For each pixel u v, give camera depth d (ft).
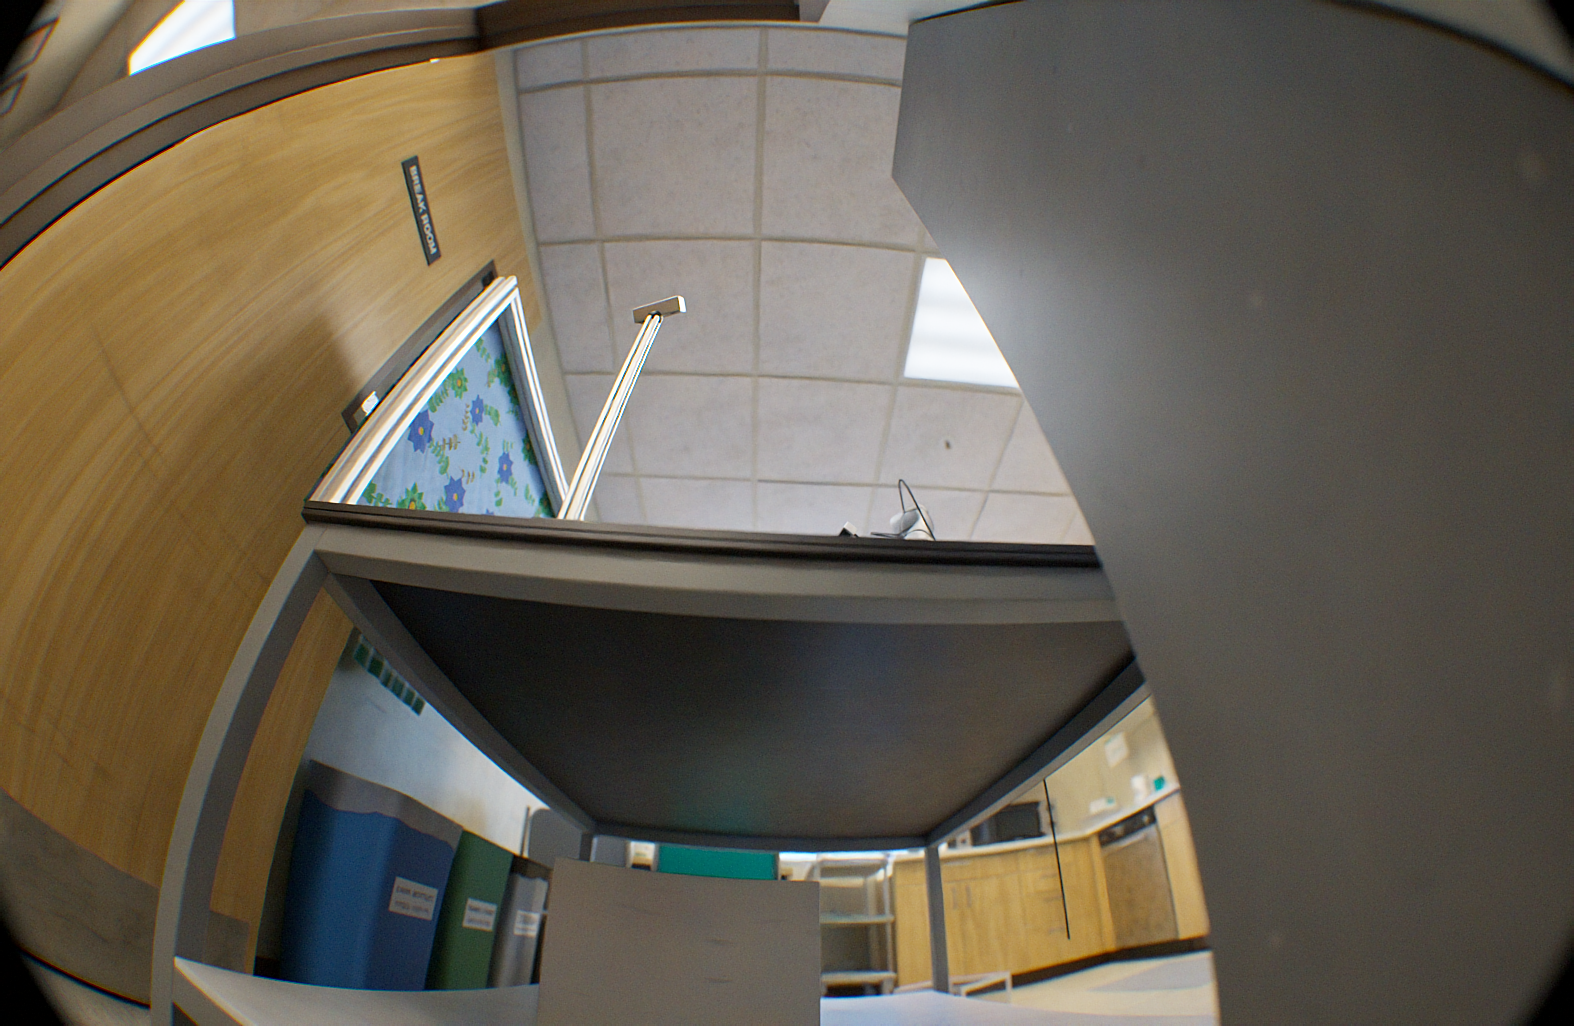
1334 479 0.513
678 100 4.949
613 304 6.763
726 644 2.050
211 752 0.895
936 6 1.997
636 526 1.670
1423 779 0.281
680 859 5.282
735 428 8.262
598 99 4.857
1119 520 1.095
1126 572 1.055
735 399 7.886
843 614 1.648
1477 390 0.260
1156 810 7.028
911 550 1.684
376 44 2.079
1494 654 0.220
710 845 4.833
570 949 1.847
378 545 1.552
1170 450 0.916
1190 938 5.366
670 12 3.343
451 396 2.716
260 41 1.178
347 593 1.695
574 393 7.759
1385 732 0.365
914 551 1.682
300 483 2.256
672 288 6.636
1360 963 0.246
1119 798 10.582
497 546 1.608
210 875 0.695
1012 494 9.216
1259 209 0.601
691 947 1.945
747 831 4.699
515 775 3.282
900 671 2.210
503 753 3.032
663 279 6.542
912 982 7.058
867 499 9.321
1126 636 2.084
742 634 1.995
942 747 2.927
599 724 2.730
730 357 7.387
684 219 5.985
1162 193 0.857
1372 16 0.220
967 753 3.034
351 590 1.721
